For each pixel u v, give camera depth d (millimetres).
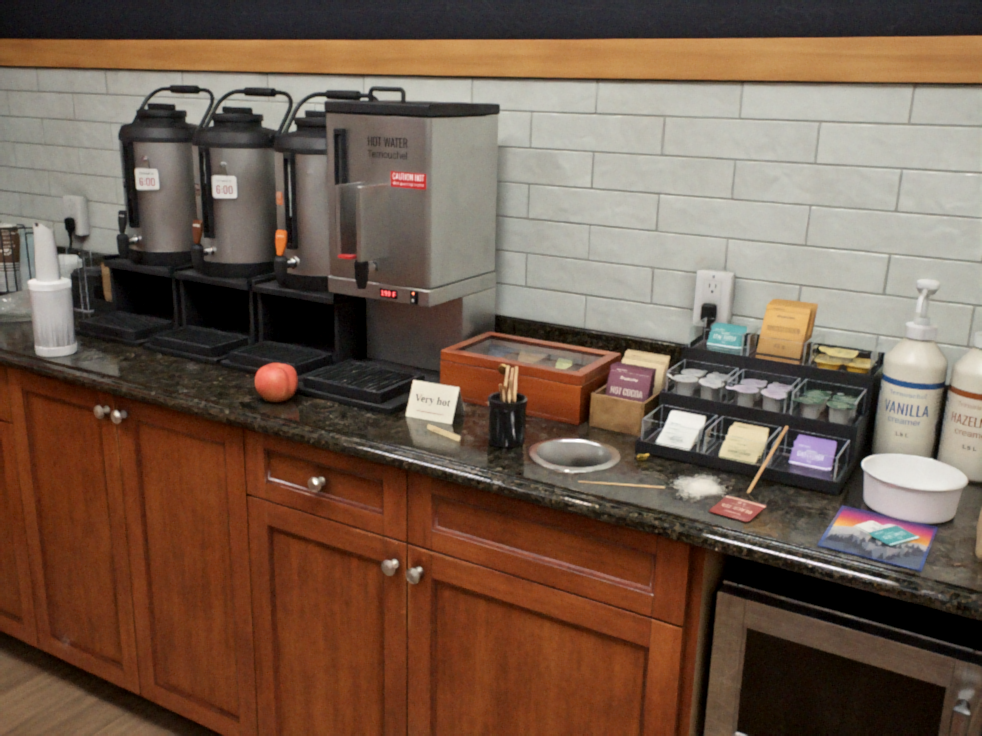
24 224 3129
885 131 1770
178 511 2111
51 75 2896
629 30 1976
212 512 2054
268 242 2303
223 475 2009
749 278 1960
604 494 1545
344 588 1903
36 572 2442
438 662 1819
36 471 2352
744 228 1941
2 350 2284
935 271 1781
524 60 2088
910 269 1802
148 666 2289
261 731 2127
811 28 1801
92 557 2316
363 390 1919
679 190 1991
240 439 1946
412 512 1756
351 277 2031
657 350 2085
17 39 2919
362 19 2300
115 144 2825
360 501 1827
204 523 2076
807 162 1851
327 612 1943
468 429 1821
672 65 1928
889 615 1460
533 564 1644
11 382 2306
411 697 1866
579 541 1594
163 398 1996
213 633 2147
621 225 2074
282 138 2115
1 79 3018
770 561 1389
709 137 1935
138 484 2150
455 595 1759
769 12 1832
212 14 2533
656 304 2077
